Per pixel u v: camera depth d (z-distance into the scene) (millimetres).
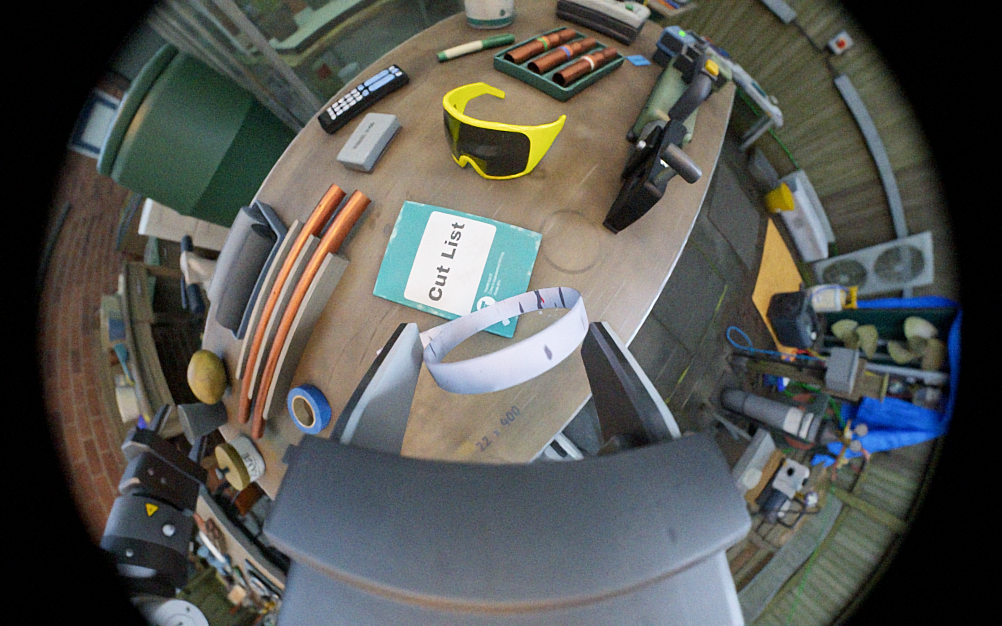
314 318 200
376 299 207
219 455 152
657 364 1007
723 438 1013
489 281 196
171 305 585
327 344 208
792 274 983
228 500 698
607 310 207
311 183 206
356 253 207
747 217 983
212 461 438
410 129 205
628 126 204
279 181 206
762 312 989
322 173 206
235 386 210
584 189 205
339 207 206
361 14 199
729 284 1001
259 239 163
